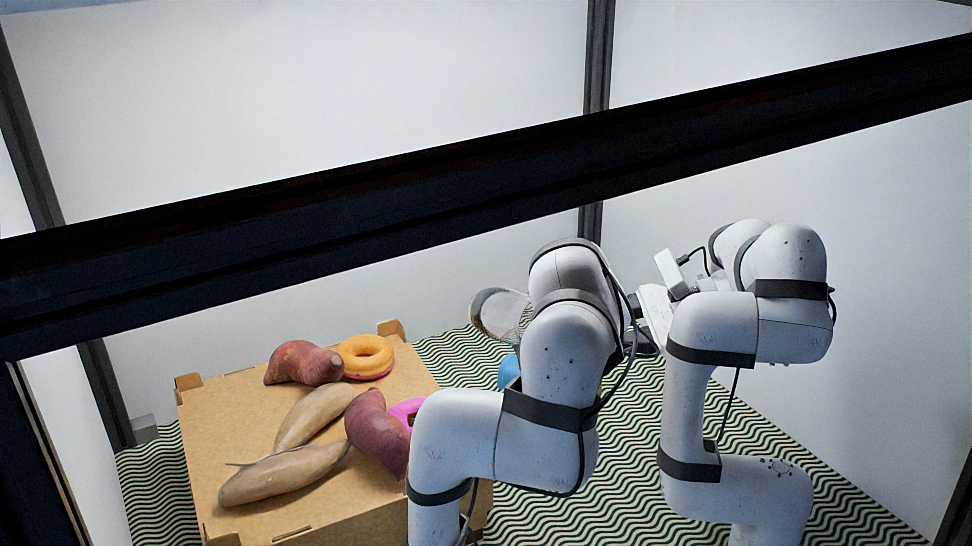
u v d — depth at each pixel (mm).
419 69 1406
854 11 1073
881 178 1104
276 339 1502
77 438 897
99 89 1160
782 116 500
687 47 1372
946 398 1105
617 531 1222
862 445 1262
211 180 1304
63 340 330
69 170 1188
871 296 1171
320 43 1296
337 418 1213
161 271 348
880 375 1194
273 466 1052
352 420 1097
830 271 1226
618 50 1541
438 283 1642
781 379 1384
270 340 1497
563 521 1242
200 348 1429
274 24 1245
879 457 1238
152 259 334
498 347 1657
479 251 1660
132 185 1244
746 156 499
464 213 409
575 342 665
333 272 383
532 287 805
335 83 1339
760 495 882
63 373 956
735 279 996
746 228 1007
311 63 1303
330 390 1194
